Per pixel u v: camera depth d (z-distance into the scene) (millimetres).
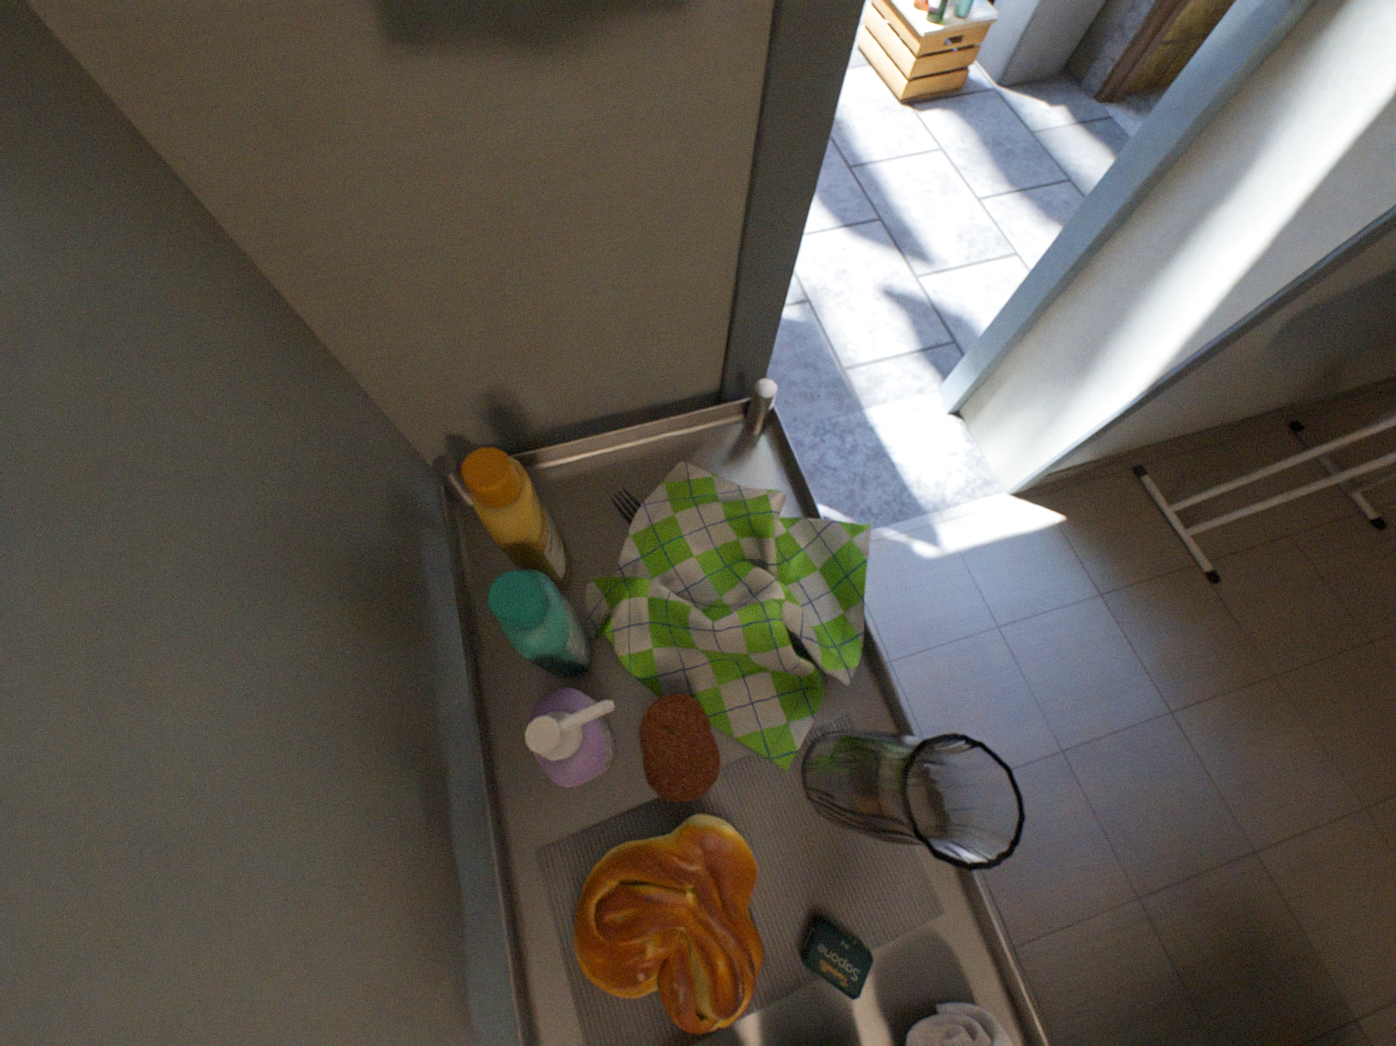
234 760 241
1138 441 1494
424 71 300
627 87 337
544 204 390
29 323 201
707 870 405
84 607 193
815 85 357
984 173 2122
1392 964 1165
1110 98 2294
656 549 541
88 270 233
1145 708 1359
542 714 383
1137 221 1052
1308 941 1180
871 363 1761
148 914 187
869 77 2350
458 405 558
